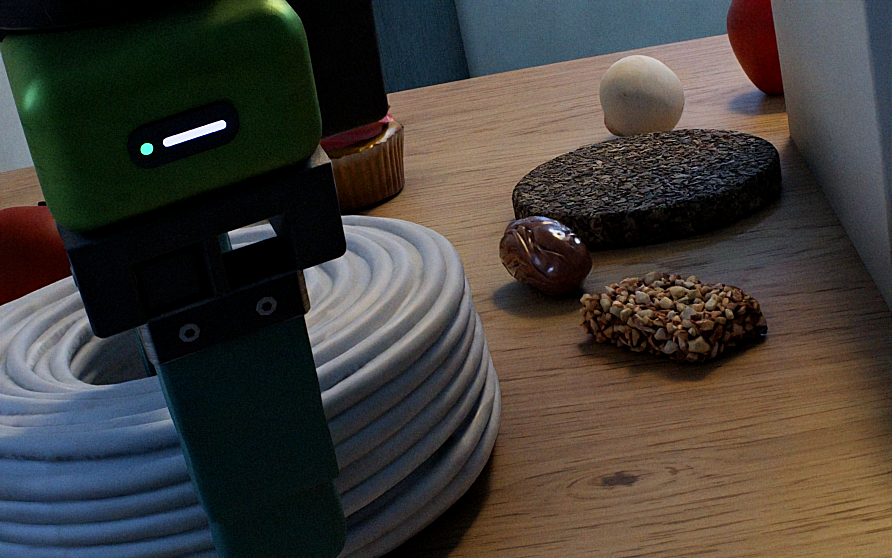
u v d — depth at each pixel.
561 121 0.707
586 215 0.511
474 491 0.358
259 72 0.220
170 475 0.293
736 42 0.660
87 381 0.384
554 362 0.425
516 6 4.406
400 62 3.130
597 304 0.431
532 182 0.565
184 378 0.251
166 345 0.244
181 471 0.293
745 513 0.320
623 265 0.493
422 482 0.327
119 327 0.235
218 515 0.272
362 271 0.372
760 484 0.331
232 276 0.247
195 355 0.249
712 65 0.761
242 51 0.217
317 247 0.244
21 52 0.220
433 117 0.775
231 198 0.231
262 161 0.229
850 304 0.419
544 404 0.399
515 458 0.371
